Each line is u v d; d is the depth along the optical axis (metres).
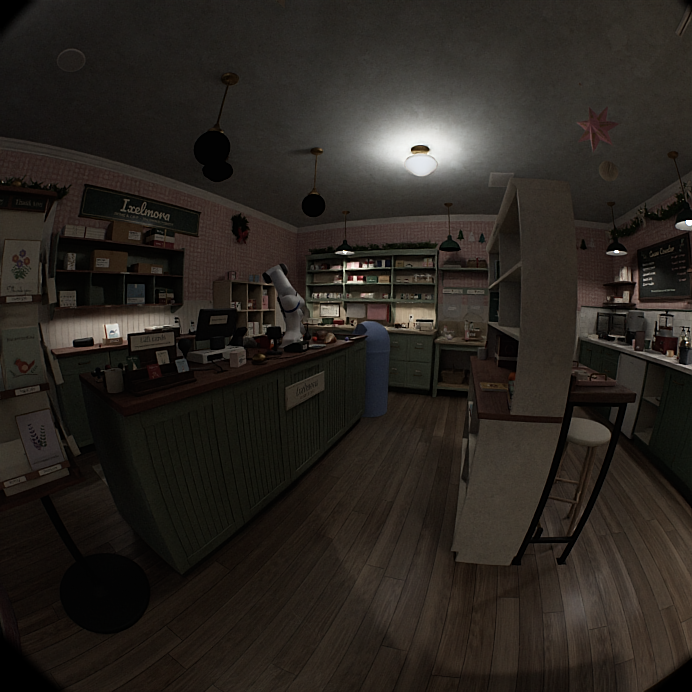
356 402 2.629
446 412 3.079
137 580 0.635
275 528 1.255
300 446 1.698
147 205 2.190
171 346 0.966
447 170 2.465
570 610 0.525
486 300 3.845
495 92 1.208
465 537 0.981
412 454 2.152
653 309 2.031
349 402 2.444
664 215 1.534
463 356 4.039
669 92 0.449
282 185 2.943
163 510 0.741
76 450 0.541
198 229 2.919
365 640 0.609
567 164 1.829
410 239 4.184
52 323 1.419
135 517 0.813
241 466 1.176
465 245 3.881
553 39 0.615
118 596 0.495
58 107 0.675
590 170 1.783
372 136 1.952
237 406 1.175
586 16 0.356
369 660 0.512
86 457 1.426
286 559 1.037
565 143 1.529
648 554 0.575
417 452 2.183
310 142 2.040
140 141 1.525
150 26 0.506
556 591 0.661
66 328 1.556
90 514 0.909
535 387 0.856
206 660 0.395
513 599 0.703
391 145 2.084
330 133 1.908
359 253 4.241
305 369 1.723
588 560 0.760
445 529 1.259
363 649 0.565
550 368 0.831
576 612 0.499
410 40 0.900
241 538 1.134
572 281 0.777
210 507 0.971
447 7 0.627
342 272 4.641
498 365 1.700
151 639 0.385
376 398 2.957
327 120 1.721
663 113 0.644
